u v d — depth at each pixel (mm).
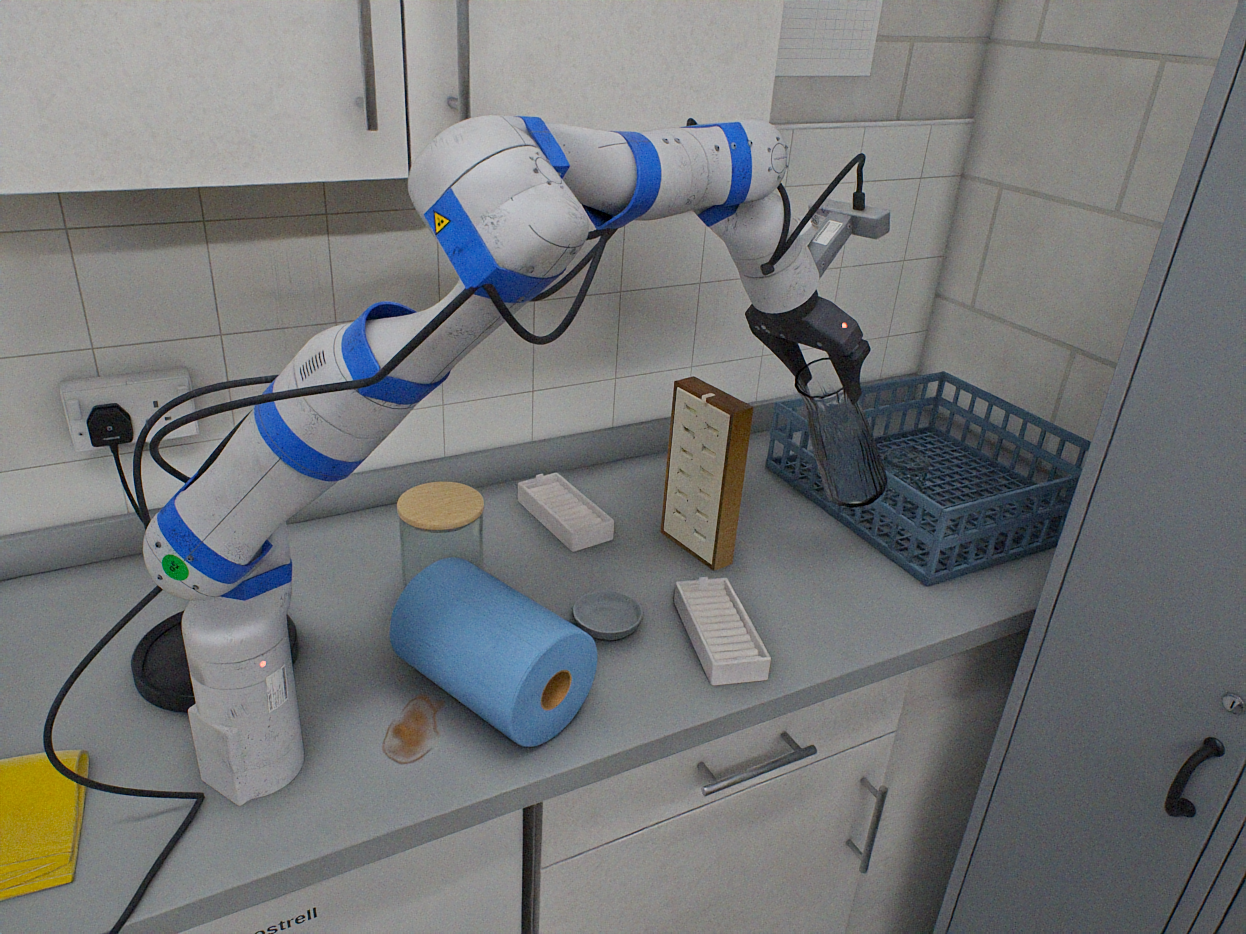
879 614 1253
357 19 874
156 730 1006
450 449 1466
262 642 860
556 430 1543
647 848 1180
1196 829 1027
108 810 910
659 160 717
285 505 741
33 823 882
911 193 1673
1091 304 1523
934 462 1654
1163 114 1372
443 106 944
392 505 1443
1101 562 1074
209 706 878
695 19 1027
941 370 1831
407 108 933
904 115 1599
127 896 830
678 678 1119
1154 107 1382
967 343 1762
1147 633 1038
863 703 1264
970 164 1688
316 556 1311
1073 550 1108
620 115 1035
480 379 1436
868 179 1615
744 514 1471
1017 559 1393
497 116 604
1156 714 1045
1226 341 910
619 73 1014
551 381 1497
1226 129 879
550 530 1396
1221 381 921
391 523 1397
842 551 1388
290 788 944
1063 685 1150
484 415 1467
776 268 912
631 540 1387
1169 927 1079
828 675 1137
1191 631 992
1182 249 933
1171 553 997
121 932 807
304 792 940
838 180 861
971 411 1678
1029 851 1246
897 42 1527
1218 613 963
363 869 965
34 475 1201
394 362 628
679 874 1239
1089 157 1484
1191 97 1334
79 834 883
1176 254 939
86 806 914
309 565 1290
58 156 814
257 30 841
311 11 854
